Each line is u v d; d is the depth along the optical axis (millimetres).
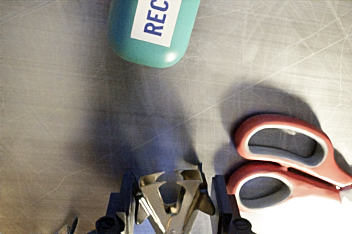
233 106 234
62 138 224
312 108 244
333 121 251
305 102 241
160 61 137
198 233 271
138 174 243
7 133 217
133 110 224
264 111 239
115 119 225
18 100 211
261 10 212
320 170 252
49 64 205
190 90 225
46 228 248
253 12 212
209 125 237
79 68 209
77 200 243
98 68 211
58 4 194
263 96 235
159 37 131
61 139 224
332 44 228
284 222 280
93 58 208
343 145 260
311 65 231
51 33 199
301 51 227
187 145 240
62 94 213
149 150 237
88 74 211
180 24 132
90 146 229
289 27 219
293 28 220
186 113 231
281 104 239
